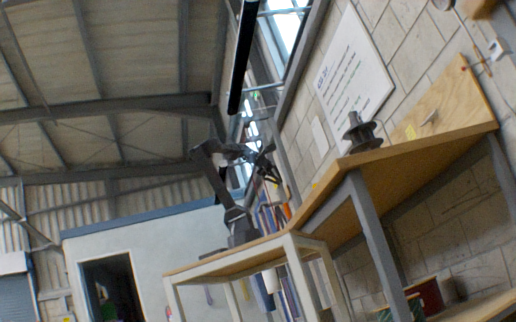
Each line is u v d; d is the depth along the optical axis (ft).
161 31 23.179
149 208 36.958
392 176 5.459
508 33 2.191
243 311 20.377
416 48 6.482
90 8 20.303
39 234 23.886
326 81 9.958
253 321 20.250
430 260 7.326
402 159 4.835
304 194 13.419
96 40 22.614
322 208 5.565
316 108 11.043
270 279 7.888
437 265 7.125
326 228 7.564
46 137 30.273
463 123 5.635
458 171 5.800
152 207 36.942
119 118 31.186
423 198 6.823
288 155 14.138
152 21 22.175
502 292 5.116
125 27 22.154
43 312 31.173
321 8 9.030
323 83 10.145
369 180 5.258
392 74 7.352
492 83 5.028
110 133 33.056
